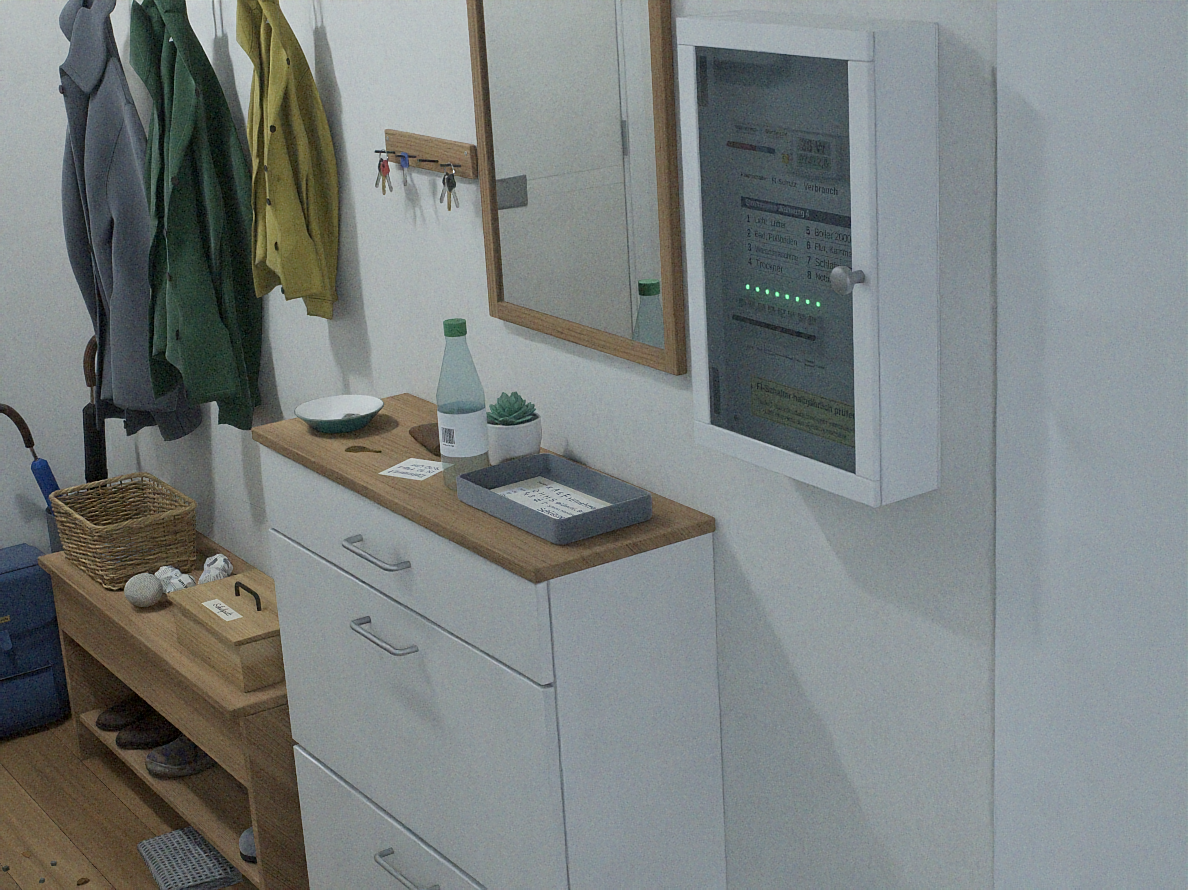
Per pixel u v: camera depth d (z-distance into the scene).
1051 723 2.056
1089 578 1.965
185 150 3.426
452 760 2.698
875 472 2.091
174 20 3.394
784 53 2.065
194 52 3.435
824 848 2.481
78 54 3.699
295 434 2.981
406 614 2.721
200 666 3.425
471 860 2.717
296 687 3.119
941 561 2.178
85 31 3.687
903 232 2.039
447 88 2.862
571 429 2.776
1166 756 1.929
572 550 2.435
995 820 2.164
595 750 2.506
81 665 4.099
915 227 2.047
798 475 2.200
